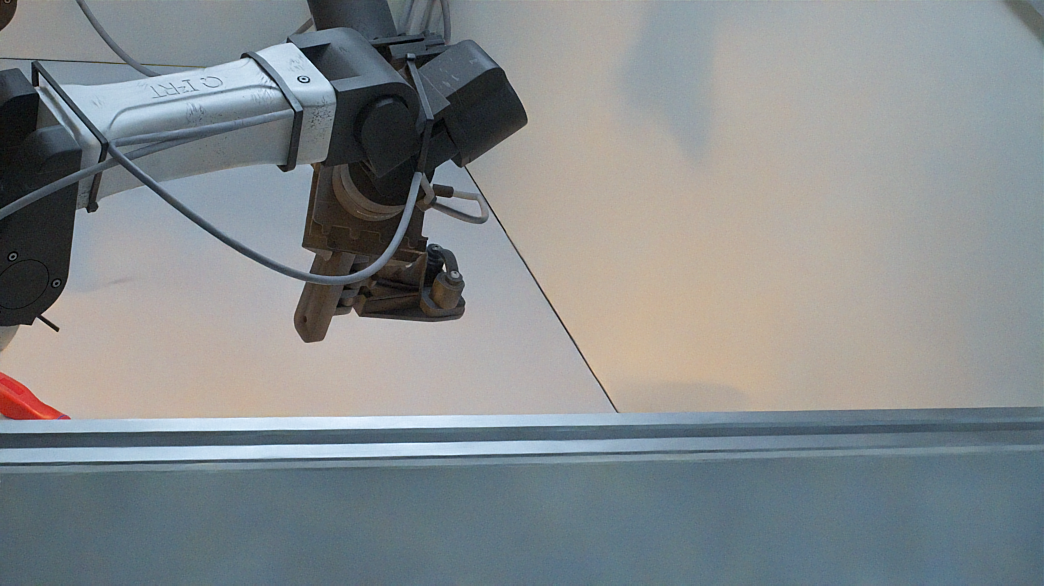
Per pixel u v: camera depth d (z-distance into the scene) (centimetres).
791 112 212.7
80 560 108.5
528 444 116.1
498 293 248.5
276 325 234.0
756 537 123.4
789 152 212.9
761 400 216.3
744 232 218.9
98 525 107.8
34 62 158.0
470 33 265.5
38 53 259.8
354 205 177.0
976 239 190.6
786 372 213.0
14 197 152.4
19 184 152.3
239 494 109.6
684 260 227.5
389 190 171.1
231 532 110.7
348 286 193.3
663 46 231.1
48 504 106.1
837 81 206.8
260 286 238.3
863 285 203.4
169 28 263.8
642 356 233.8
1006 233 187.4
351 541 113.7
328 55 166.4
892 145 200.1
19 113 156.0
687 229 227.1
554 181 249.0
